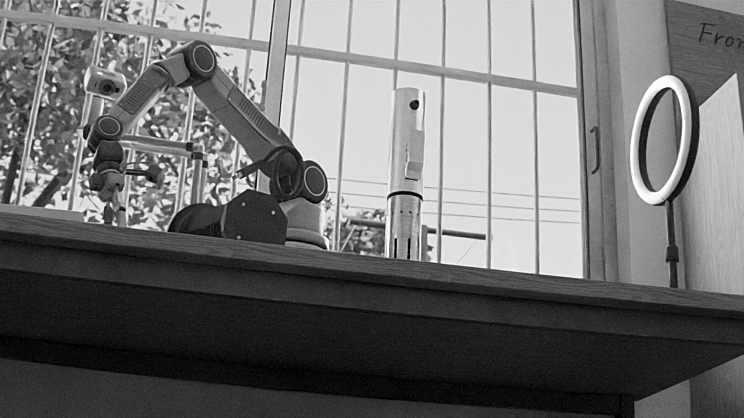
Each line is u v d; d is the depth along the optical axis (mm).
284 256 1529
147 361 2114
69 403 2117
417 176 1691
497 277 1591
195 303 1745
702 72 2735
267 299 1542
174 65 1959
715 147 2439
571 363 2036
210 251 1506
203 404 2181
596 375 2131
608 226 2630
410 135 1699
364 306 1571
